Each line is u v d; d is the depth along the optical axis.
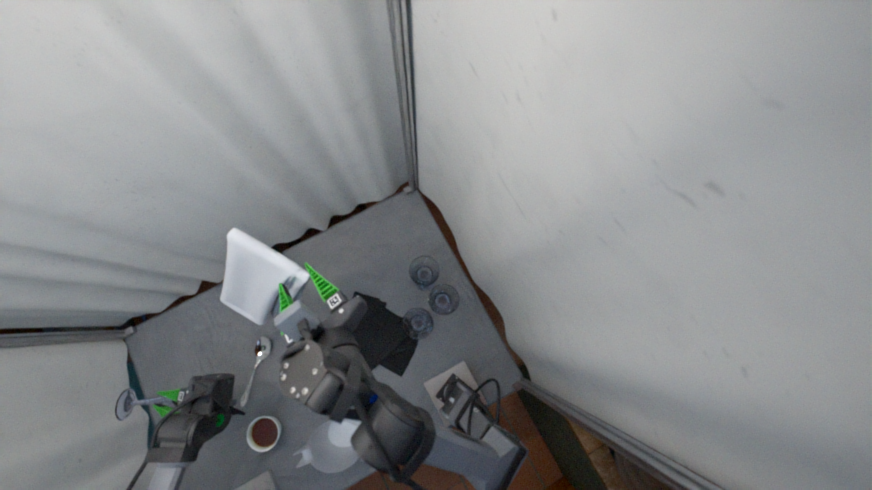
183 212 0.673
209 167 0.592
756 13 0.148
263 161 0.633
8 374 0.710
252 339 0.980
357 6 0.455
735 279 0.228
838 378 0.194
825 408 0.205
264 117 0.547
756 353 0.235
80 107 0.401
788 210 0.181
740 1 0.151
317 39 0.458
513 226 0.519
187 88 0.434
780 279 0.202
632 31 0.200
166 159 0.524
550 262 0.482
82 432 0.781
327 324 0.449
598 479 1.031
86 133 0.433
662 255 0.279
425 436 0.352
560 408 0.650
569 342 0.543
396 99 0.677
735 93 0.169
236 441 0.925
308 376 0.334
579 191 0.322
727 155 0.190
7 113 0.384
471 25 0.374
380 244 1.037
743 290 0.227
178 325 0.988
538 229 0.444
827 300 0.186
